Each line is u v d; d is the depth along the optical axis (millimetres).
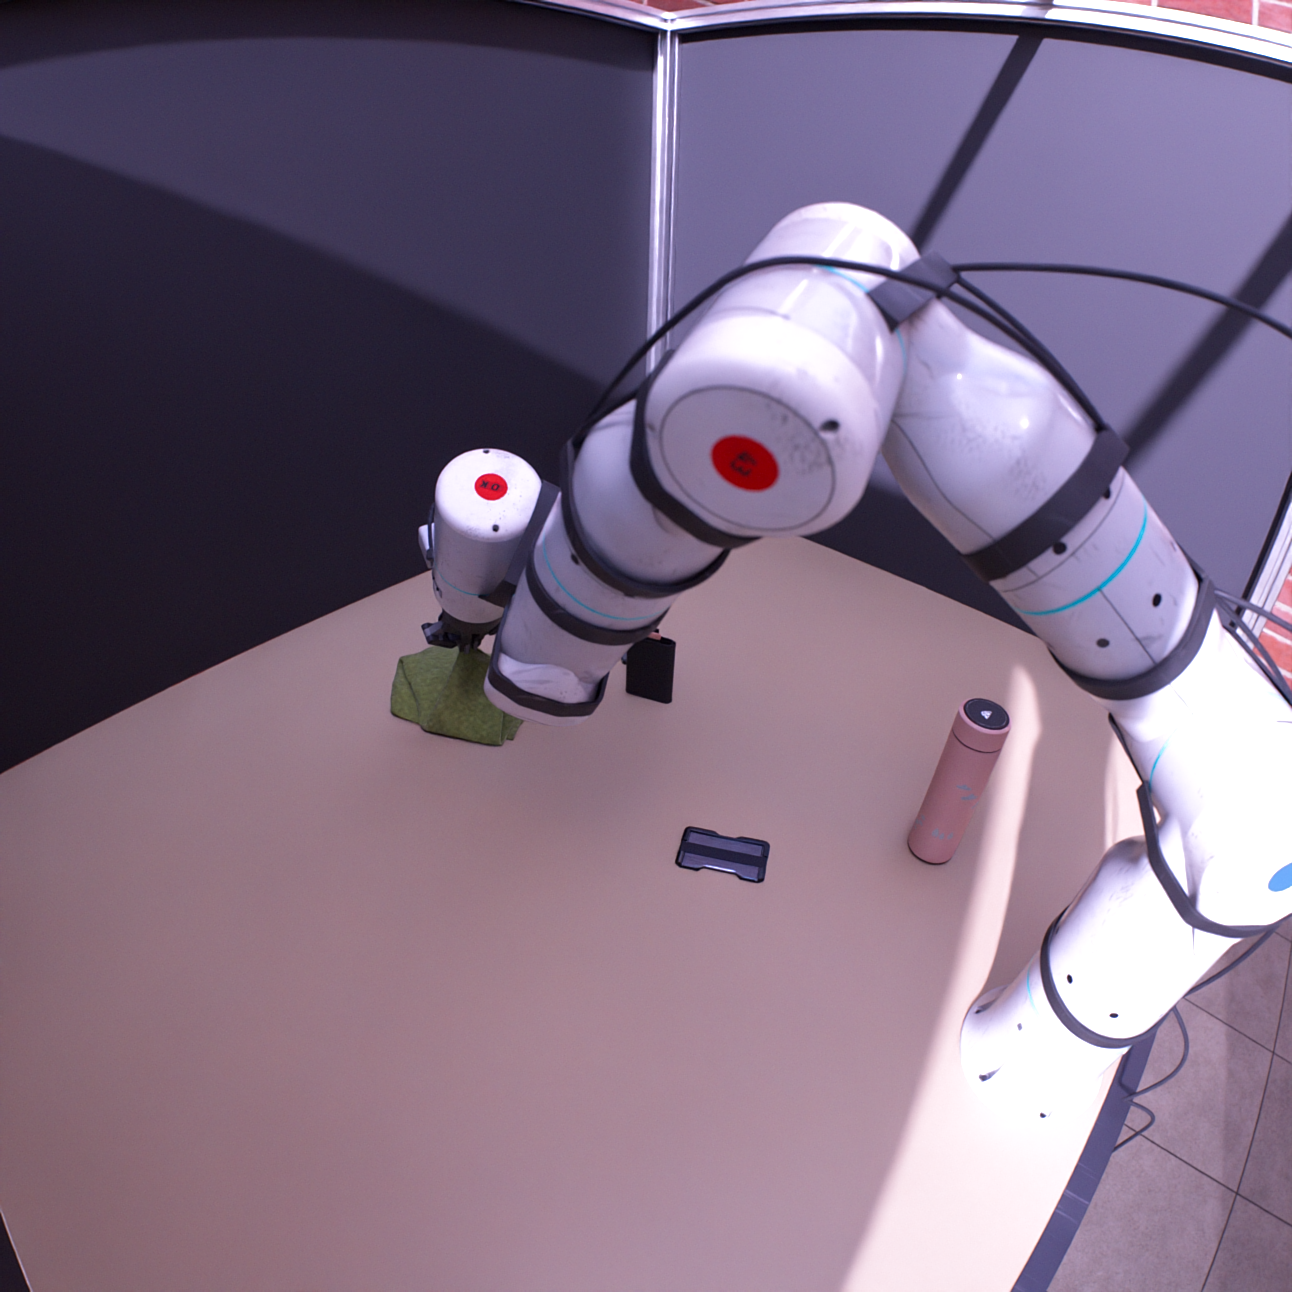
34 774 858
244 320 879
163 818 813
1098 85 689
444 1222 472
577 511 404
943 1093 557
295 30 696
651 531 370
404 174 934
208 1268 409
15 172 553
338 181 869
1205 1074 1112
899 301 285
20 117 520
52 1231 397
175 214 732
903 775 903
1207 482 857
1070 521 303
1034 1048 501
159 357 814
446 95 904
